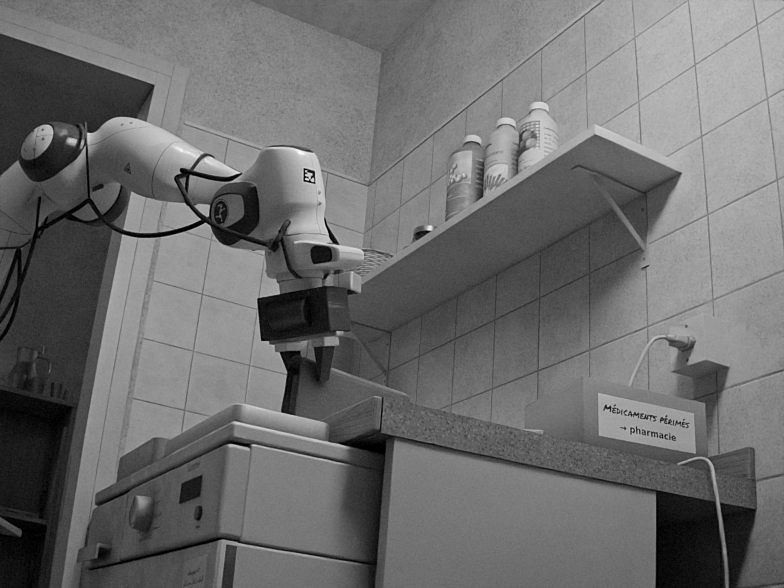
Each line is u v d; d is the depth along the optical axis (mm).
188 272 2451
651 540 1212
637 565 1187
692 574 1398
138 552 1202
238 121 2665
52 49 2426
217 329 2445
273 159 1317
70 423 3485
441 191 2421
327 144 2794
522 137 1884
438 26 2695
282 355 1327
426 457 1081
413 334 2354
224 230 1330
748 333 1434
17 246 1597
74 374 3834
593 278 1805
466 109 2418
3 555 3453
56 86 3274
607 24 1972
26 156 1510
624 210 1775
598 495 1189
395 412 1076
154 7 2638
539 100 2130
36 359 3654
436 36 2689
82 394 2323
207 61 2673
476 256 2022
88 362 2353
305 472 1043
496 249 1986
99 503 1473
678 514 1381
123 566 1261
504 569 1087
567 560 1135
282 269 1296
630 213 1758
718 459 1400
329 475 1056
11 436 3611
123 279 2344
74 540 2090
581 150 1619
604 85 1929
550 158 1666
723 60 1632
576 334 1806
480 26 2472
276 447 1036
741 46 1599
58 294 3900
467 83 2452
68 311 3900
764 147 1498
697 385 1500
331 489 1052
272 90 2755
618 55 1911
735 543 1344
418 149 2596
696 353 1447
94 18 2530
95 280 4001
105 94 2605
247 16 2790
